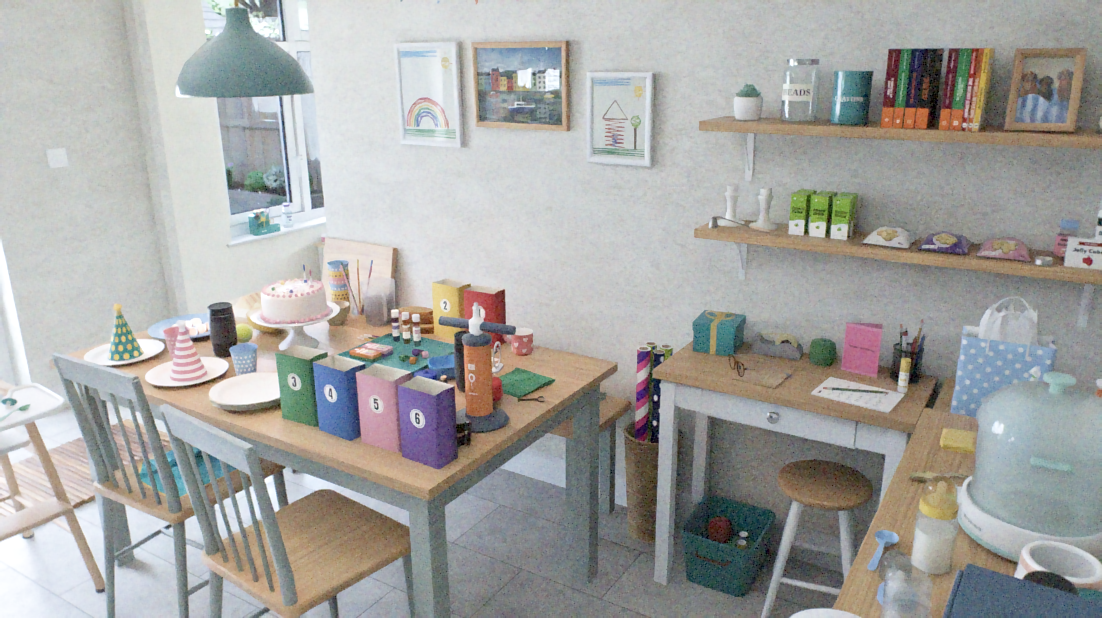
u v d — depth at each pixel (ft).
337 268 9.736
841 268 8.216
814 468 8.305
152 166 13.891
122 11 13.216
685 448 9.723
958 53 6.664
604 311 9.834
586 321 10.009
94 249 13.415
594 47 9.025
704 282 9.046
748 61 8.180
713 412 8.027
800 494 7.814
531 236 10.119
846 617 3.093
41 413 7.574
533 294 10.330
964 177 7.424
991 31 7.029
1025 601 3.061
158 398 7.579
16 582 8.959
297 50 16.732
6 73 11.931
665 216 9.092
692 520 9.002
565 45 9.101
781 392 7.579
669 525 8.619
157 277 14.437
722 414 7.980
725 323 8.462
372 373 6.657
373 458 6.414
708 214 8.818
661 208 9.093
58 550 9.529
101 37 12.997
